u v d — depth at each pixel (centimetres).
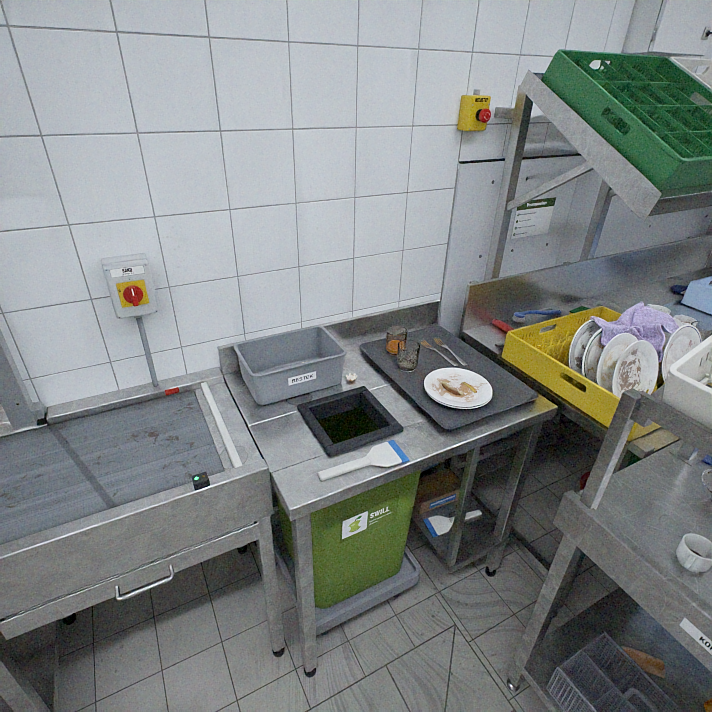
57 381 128.9
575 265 189.6
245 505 114.3
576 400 136.8
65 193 109.2
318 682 150.6
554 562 117.3
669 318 142.3
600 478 97.4
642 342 131.0
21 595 96.0
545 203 183.5
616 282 209.7
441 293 182.5
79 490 107.5
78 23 96.4
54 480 110.0
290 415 133.1
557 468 236.5
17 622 98.0
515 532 180.0
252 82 116.5
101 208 114.1
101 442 121.7
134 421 129.3
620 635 148.9
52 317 120.6
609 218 207.3
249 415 132.7
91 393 135.1
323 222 143.9
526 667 140.2
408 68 133.5
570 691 126.1
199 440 123.1
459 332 177.9
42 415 126.8
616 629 150.5
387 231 156.6
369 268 160.3
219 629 164.4
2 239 107.7
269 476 113.5
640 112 121.0
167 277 129.8
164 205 120.5
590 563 190.0
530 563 189.4
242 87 116.0
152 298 122.6
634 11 160.1
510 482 158.4
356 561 147.4
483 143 157.9
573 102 126.1
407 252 164.8
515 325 180.4
